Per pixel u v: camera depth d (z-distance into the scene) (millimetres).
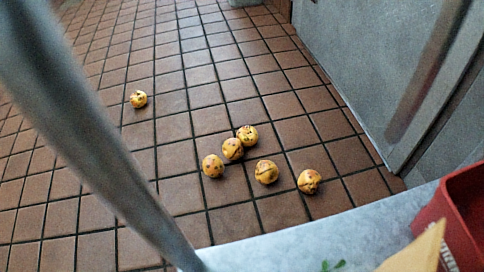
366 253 454
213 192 865
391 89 757
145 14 1775
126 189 200
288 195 839
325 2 1004
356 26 849
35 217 832
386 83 775
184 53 1384
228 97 1137
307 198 827
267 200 835
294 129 1005
